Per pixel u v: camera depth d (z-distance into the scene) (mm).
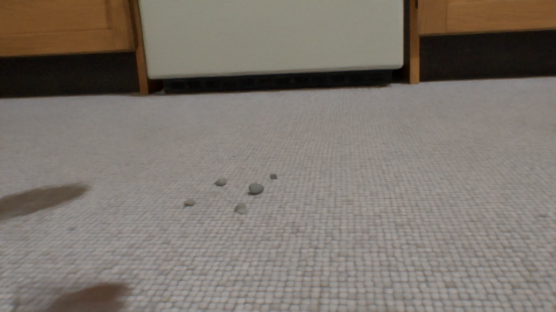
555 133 623
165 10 1074
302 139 667
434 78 1138
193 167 568
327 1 1030
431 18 1041
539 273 305
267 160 579
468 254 333
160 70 1107
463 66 1124
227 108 933
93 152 663
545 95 878
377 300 286
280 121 790
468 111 783
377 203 430
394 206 422
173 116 885
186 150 646
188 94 1143
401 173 505
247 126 768
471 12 1029
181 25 1078
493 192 440
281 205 439
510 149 566
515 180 467
